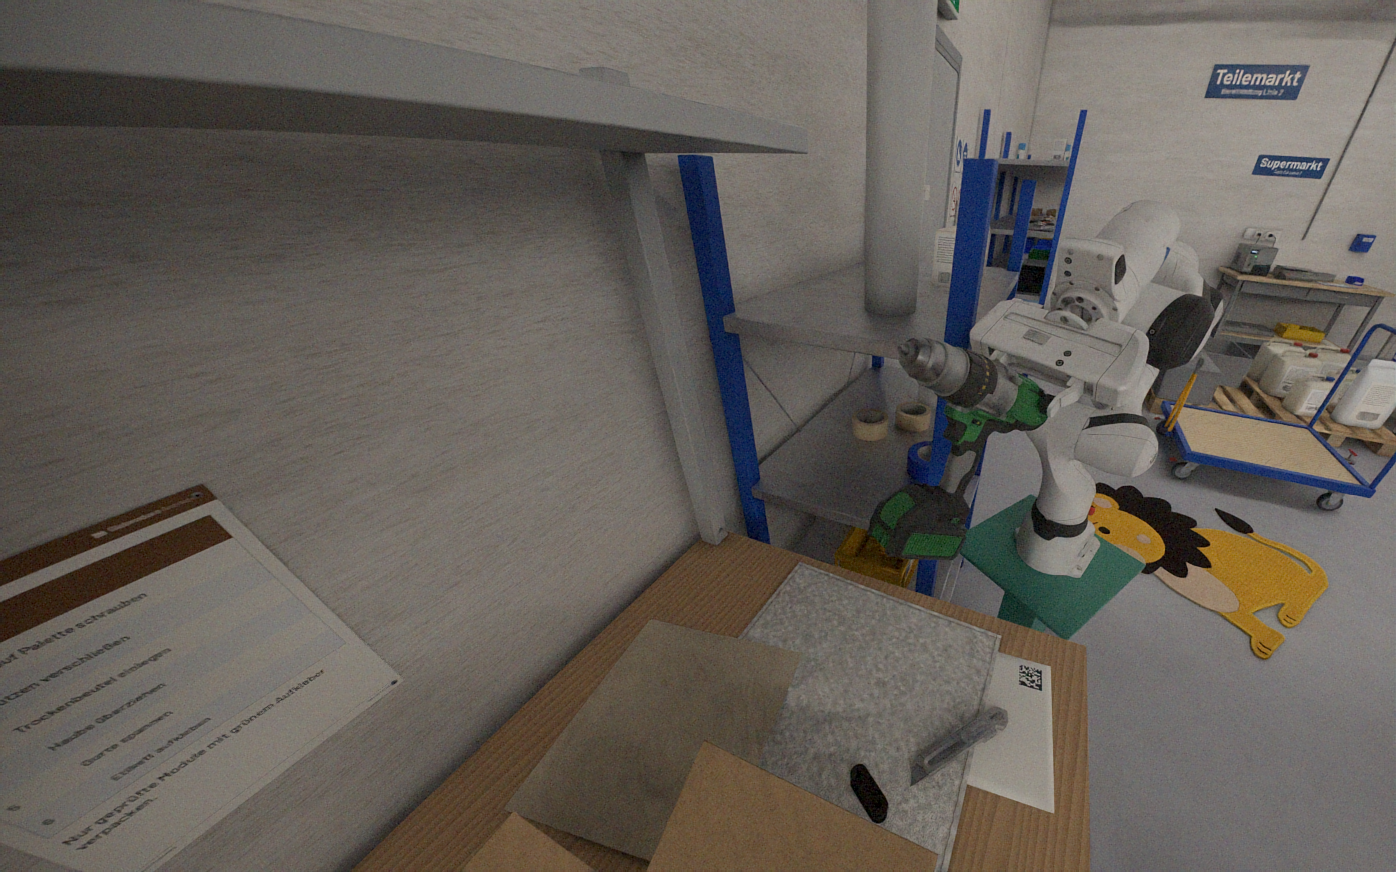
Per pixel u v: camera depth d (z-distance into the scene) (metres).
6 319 0.243
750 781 0.374
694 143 0.391
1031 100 4.723
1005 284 1.142
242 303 0.332
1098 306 0.473
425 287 0.439
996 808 0.534
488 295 0.493
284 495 0.377
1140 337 0.431
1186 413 3.090
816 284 1.052
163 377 0.304
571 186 0.550
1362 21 3.861
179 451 0.318
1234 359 3.702
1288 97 4.309
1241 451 2.648
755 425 1.076
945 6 1.526
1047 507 0.914
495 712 0.609
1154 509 2.476
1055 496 0.888
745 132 0.386
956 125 2.151
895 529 0.439
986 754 0.587
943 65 1.767
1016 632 0.753
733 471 1.032
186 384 0.315
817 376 1.334
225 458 0.341
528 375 0.555
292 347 0.363
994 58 2.611
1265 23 4.108
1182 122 4.719
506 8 0.443
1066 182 2.565
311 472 0.390
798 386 1.236
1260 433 2.868
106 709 0.305
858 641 0.724
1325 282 4.607
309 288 0.364
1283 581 2.031
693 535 0.945
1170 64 4.515
